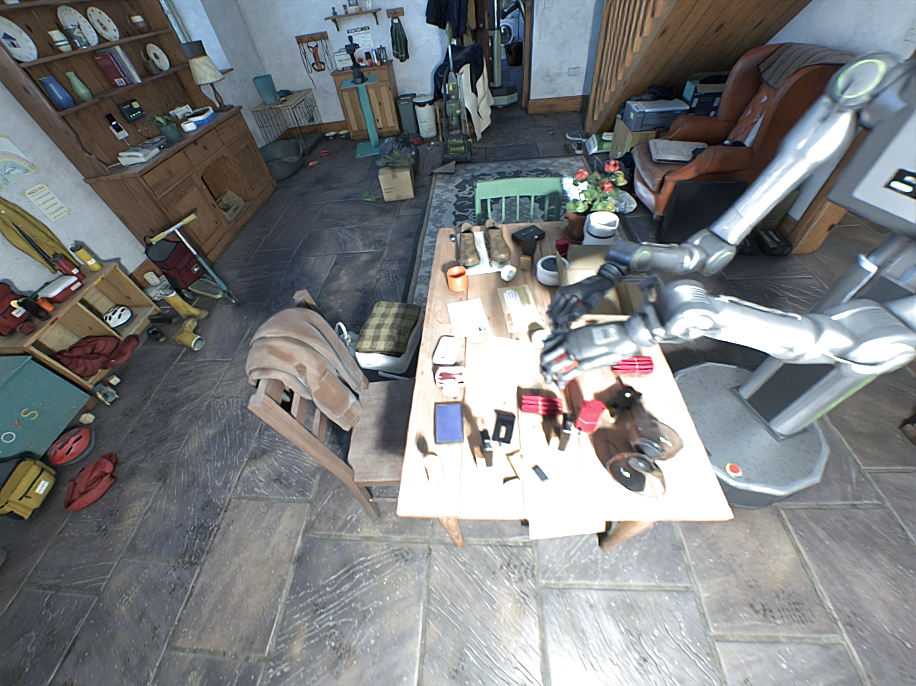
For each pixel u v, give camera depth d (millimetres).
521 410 903
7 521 1620
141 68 2782
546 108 4697
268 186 3839
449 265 1348
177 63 3066
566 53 4229
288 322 856
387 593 1285
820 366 1044
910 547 1183
